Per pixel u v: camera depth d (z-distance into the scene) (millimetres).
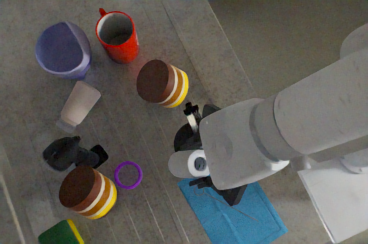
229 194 451
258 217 686
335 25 1750
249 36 1742
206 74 752
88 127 729
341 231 859
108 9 787
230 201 450
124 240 682
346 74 280
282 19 1759
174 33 773
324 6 1772
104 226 687
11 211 247
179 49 765
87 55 704
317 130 310
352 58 284
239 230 681
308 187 882
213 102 738
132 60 753
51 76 755
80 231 686
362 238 1535
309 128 314
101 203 622
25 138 725
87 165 637
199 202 694
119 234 684
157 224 687
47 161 530
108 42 756
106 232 685
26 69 758
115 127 728
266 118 351
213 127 436
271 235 679
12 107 741
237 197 442
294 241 678
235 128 403
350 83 276
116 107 739
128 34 763
